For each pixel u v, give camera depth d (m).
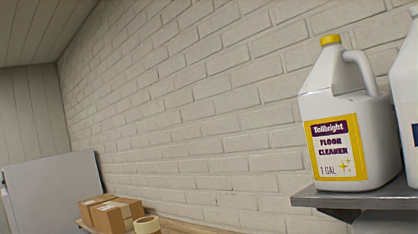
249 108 0.981
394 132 0.560
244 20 0.938
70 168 1.960
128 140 1.688
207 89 1.114
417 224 0.511
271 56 0.885
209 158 1.172
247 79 0.963
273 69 0.882
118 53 1.626
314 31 0.764
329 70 0.560
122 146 1.765
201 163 1.207
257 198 1.013
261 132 0.956
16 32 1.806
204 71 1.110
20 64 2.456
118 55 1.628
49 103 2.617
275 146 0.918
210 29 1.053
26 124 2.460
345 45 0.705
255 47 0.918
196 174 1.253
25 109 2.471
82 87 2.174
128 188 1.801
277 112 0.893
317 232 0.842
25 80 2.500
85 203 1.722
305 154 0.844
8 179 1.693
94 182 2.050
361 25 0.669
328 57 0.580
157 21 1.292
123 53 1.580
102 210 1.454
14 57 2.241
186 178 1.305
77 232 1.912
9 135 2.353
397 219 0.556
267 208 0.979
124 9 1.520
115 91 1.733
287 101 0.867
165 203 1.485
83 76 2.127
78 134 2.436
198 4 1.086
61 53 2.502
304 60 0.799
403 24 0.592
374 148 0.510
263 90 0.920
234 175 1.081
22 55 2.257
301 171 0.865
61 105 2.686
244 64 0.968
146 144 1.530
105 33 1.739
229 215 1.130
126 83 1.609
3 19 1.572
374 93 0.539
